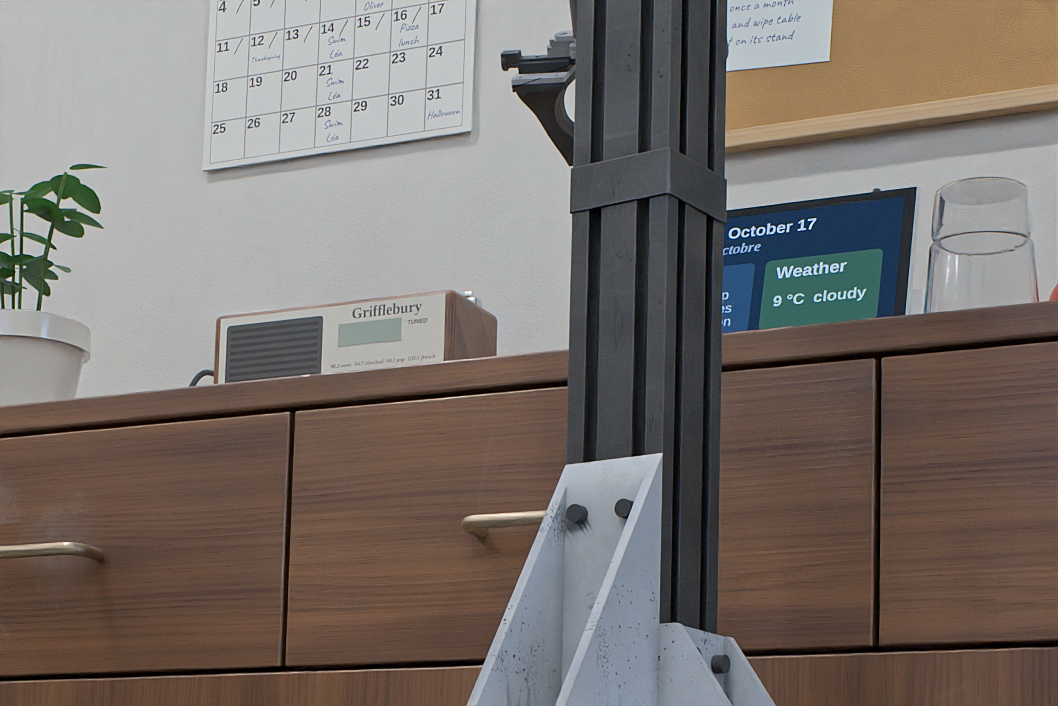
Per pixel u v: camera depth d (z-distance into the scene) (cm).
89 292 246.8
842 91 209.2
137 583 186.2
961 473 156.6
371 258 231.3
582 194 129.5
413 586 174.7
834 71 209.8
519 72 183.2
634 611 121.5
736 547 163.3
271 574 180.5
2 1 257.2
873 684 157.6
